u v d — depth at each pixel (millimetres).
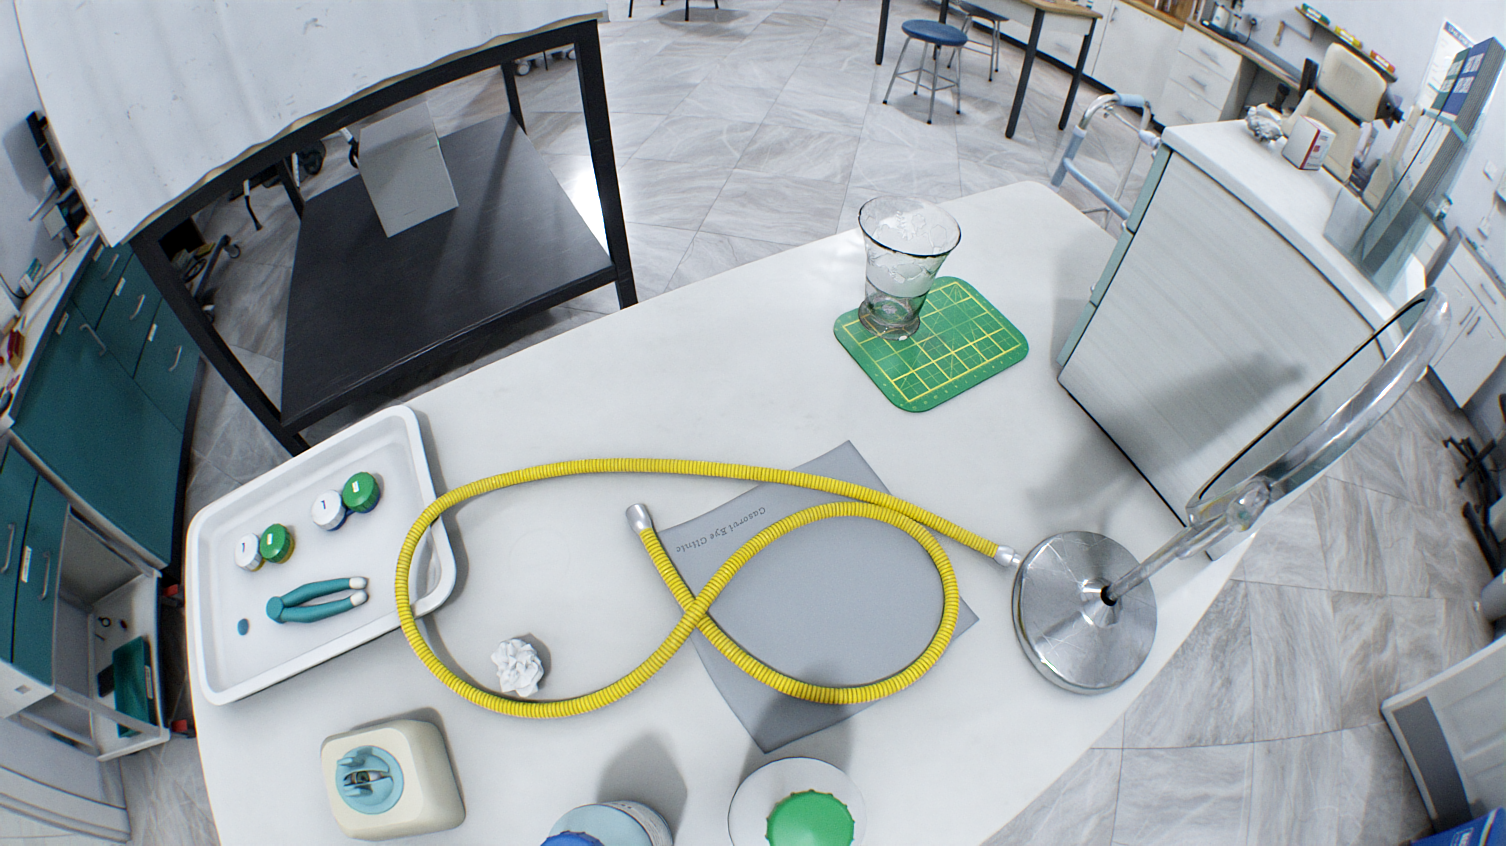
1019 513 422
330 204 1719
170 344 1220
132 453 899
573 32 919
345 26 633
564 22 886
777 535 401
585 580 387
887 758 313
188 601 329
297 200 1706
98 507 693
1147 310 378
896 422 475
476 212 1591
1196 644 1010
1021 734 316
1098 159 2458
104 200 466
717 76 2818
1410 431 1390
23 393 455
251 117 613
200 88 511
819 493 433
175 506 1103
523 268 1410
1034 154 2395
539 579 385
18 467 420
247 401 987
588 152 2261
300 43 595
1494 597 711
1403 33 1063
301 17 563
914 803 293
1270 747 803
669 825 285
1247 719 865
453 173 1767
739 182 2083
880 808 292
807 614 375
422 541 393
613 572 392
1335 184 317
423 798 248
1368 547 1089
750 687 343
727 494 433
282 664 297
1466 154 1000
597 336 531
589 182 2099
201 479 1222
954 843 273
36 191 686
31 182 644
